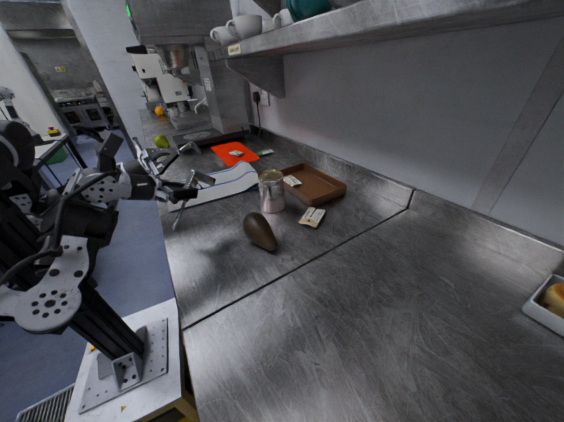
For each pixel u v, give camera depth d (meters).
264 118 1.217
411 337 0.332
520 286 0.388
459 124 0.456
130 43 2.466
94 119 6.362
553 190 0.374
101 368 0.651
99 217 0.364
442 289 0.395
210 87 1.157
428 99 0.490
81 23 2.219
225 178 0.842
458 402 0.267
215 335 0.356
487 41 0.381
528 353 0.304
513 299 0.370
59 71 5.740
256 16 0.627
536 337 0.320
